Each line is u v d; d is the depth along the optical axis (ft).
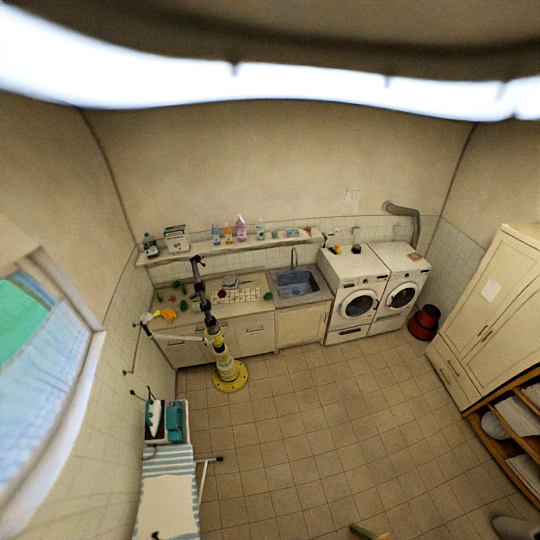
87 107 4.088
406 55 1.157
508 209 5.940
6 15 0.867
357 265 7.925
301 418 7.877
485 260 5.870
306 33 0.987
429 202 8.389
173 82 1.029
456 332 7.591
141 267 7.151
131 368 5.413
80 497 2.839
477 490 5.790
